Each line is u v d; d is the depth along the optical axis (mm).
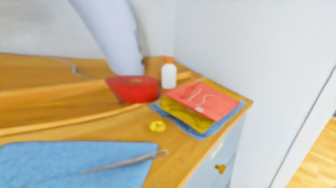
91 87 301
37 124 233
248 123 763
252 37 562
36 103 260
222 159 543
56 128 244
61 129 245
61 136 238
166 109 344
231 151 627
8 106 247
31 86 277
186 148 338
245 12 514
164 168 275
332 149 2115
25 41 319
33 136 230
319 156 1888
